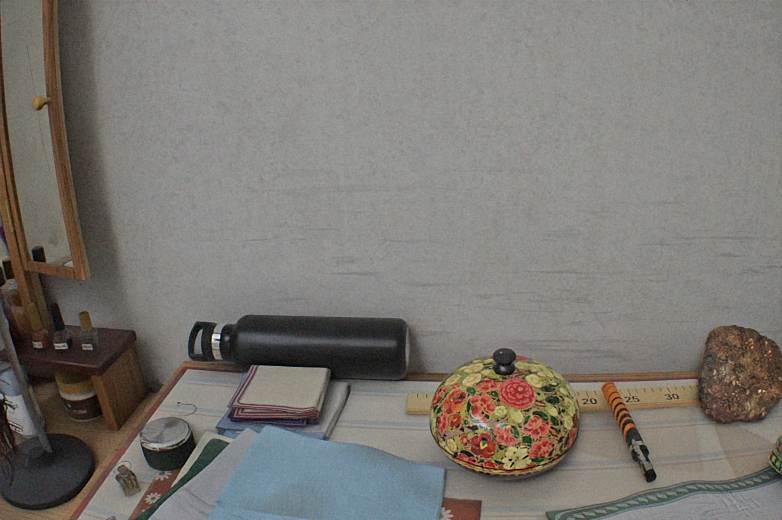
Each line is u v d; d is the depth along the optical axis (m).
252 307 0.718
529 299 0.671
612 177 0.607
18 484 0.537
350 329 0.653
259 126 0.633
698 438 0.524
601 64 0.565
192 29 0.599
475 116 0.602
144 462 0.528
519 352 0.698
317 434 0.563
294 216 0.667
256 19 0.588
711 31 0.532
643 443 0.508
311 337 0.652
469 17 0.565
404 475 0.491
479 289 0.674
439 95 0.599
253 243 0.685
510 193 0.628
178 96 0.629
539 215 0.633
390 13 0.572
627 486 0.476
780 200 0.587
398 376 0.652
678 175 0.596
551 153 0.607
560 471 0.507
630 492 0.467
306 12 0.581
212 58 0.609
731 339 0.559
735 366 0.550
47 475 0.559
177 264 0.709
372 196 0.648
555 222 0.634
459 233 0.652
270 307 0.715
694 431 0.536
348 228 0.665
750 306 0.640
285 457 0.501
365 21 0.578
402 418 0.601
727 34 0.529
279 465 0.490
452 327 0.695
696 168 0.590
